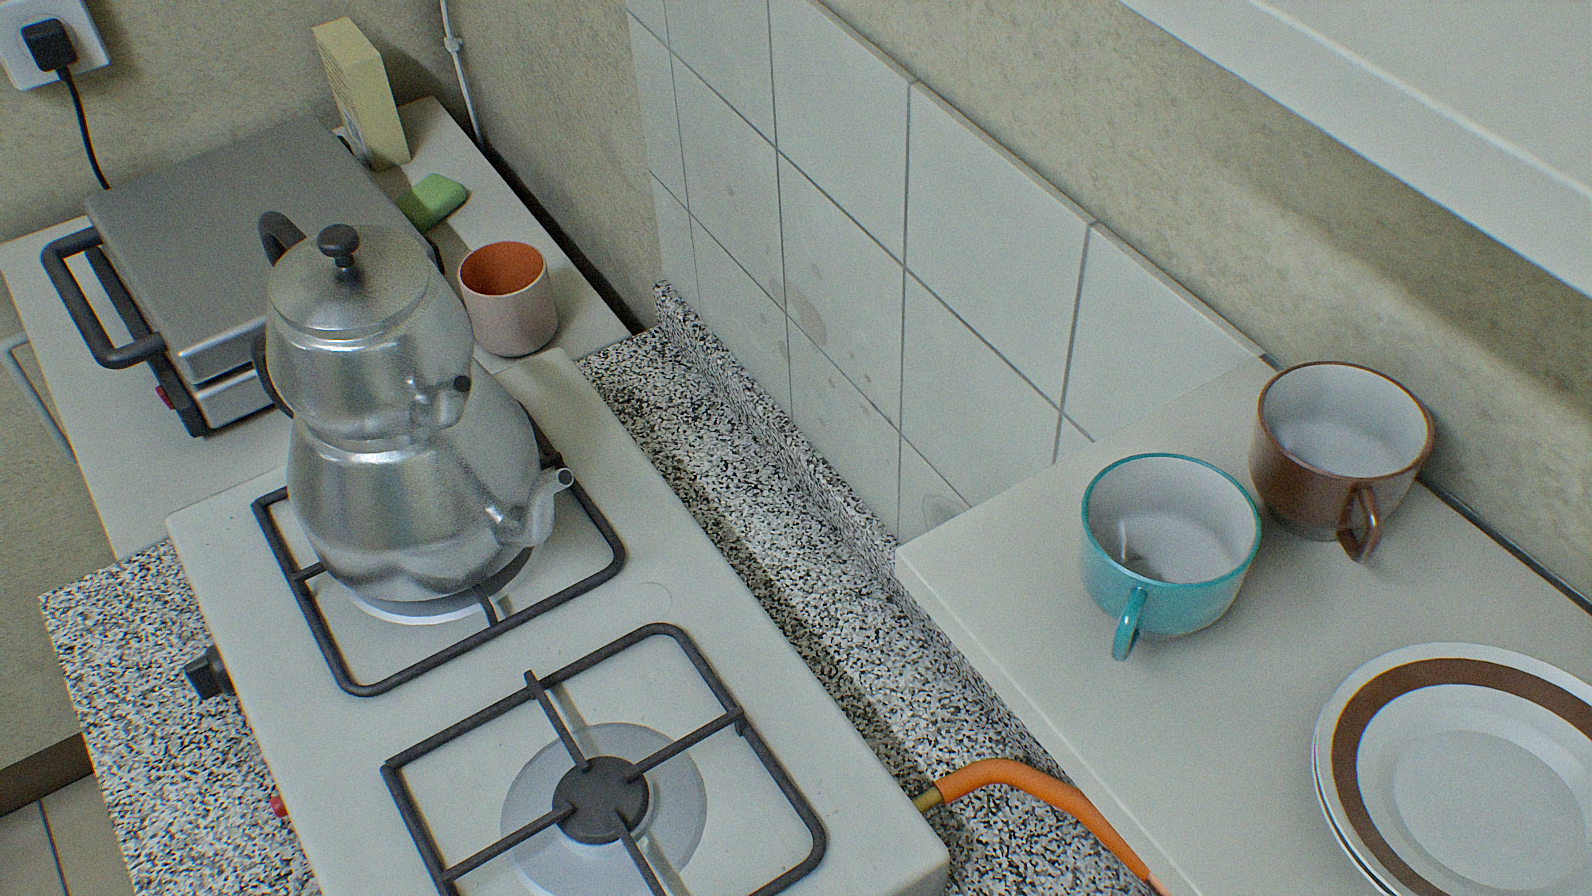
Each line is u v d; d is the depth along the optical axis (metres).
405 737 0.941
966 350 0.843
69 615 1.110
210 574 1.040
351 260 0.851
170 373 1.237
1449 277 0.519
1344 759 0.465
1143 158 0.639
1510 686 0.483
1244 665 0.512
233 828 0.981
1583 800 0.462
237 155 1.362
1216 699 0.503
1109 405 0.734
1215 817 0.472
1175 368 0.671
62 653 1.086
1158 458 0.515
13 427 1.619
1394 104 0.255
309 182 1.329
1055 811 0.966
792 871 0.856
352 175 1.334
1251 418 0.593
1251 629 0.522
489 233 1.437
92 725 1.041
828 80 0.848
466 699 0.959
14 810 2.003
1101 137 0.658
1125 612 0.476
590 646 0.984
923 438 0.948
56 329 1.360
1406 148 0.257
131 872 0.962
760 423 1.179
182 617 1.104
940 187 0.788
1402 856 0.444
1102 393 0.735
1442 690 0.485
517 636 0.992
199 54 1.468
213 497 1.091
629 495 1.077
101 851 1.940
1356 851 0.439
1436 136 0.250
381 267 0.854
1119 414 0.730
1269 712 0.498
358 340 0.842
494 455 0.945
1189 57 0.586
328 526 0.933
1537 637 0.516
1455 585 0.532
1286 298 0.597
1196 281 0.643
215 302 1.217
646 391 1.254
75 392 1.300
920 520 1.011
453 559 0.951
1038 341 0.768
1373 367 0.571
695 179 1.108
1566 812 0.460
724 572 1.024
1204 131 0.597
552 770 0.916
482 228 1.443
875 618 1.079
